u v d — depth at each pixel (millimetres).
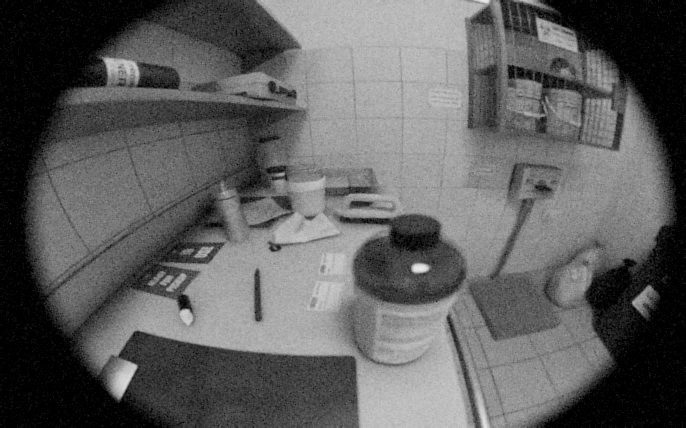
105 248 309
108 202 321
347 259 422
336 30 704
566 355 706
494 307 1082
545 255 1330
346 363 216
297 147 1021
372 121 941
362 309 168
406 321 147
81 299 220
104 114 158
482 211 1161
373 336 177
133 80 165
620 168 912
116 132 316
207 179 676
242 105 408
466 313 1152
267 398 166
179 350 211
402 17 650
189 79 497
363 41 733
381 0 602
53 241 196
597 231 1196
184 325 257
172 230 497
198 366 193
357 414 151
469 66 748
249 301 317
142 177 412
